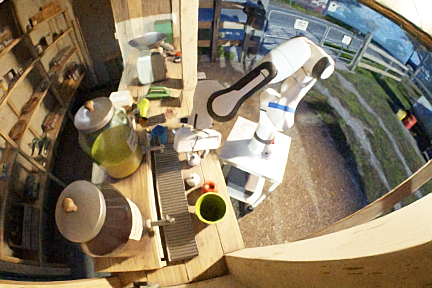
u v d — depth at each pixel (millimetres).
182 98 1036
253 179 1434
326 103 2680
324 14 13548
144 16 1334
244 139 1120
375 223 103
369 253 59
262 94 837
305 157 2000
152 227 507
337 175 1900
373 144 2292
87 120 372
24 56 874
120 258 437
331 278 81
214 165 818
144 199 554
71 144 1807
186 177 774
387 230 69
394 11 328
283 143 1133
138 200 549
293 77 653
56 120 1449
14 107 857
